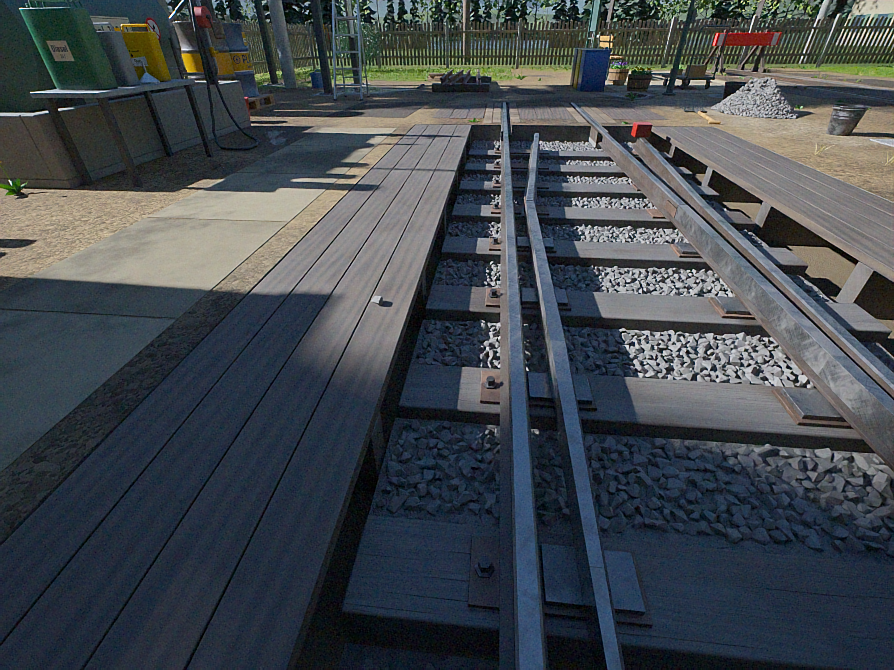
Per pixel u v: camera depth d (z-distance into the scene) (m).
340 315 1.557
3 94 2.998
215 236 2.183
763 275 1.901
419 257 1.963
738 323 1.723
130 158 2.855
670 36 12.724
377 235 2.187
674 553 0.959
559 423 1.184
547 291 1.691
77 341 1.429
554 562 0.913
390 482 1.178
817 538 1.026
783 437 1.257
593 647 0.761
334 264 1.910
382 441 1.264
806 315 1.613
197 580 0.797
